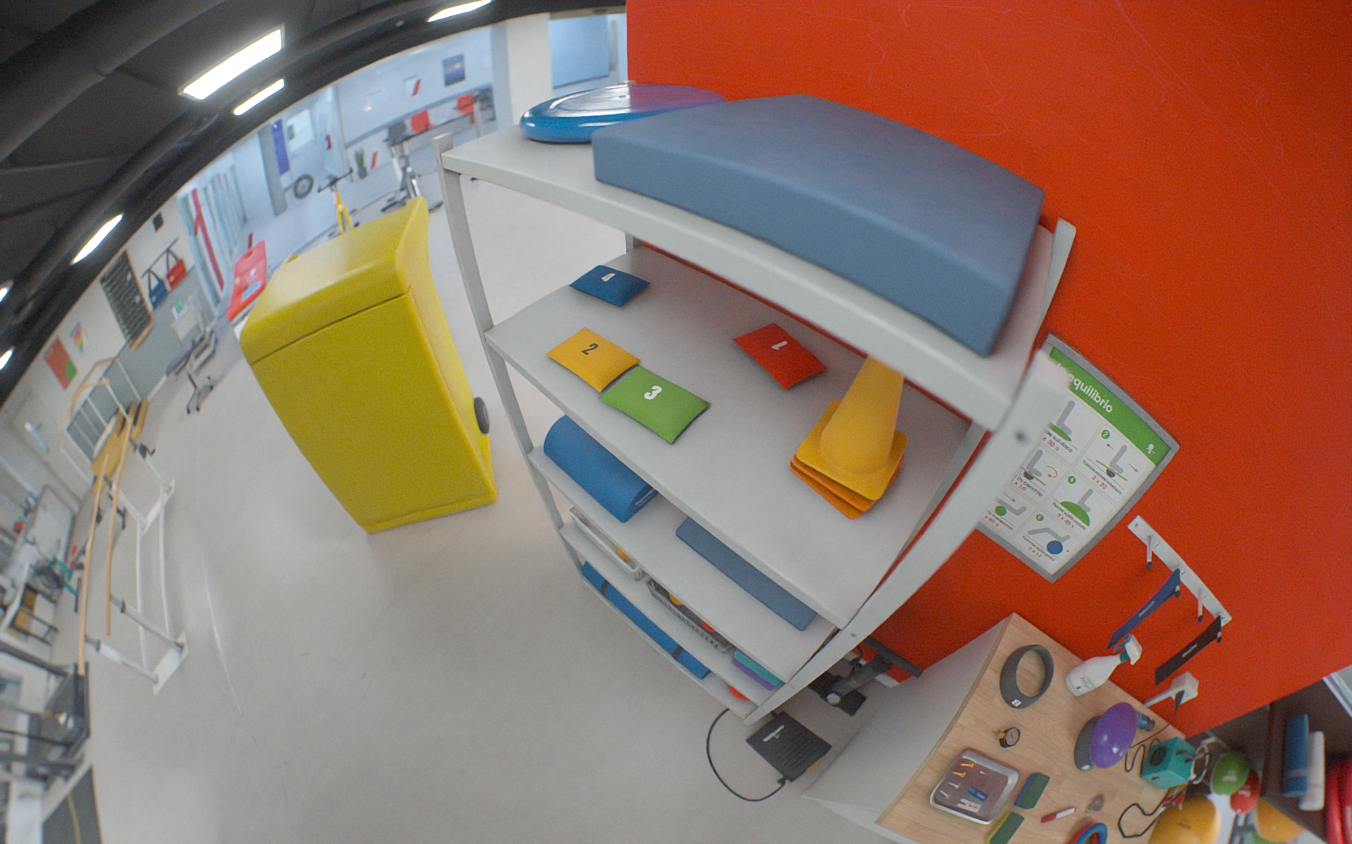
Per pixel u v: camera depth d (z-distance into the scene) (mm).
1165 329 386
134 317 1955
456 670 1591
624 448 734
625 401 765
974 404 274
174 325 2302
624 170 413
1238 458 289
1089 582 692
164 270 2298
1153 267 363
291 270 1313
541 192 487
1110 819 324
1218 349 293
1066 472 657
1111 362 503
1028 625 866
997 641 874
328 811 850
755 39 626
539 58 5473
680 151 357
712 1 609
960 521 330
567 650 1713
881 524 644
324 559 1839
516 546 2020
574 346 846
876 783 826
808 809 1237
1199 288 294
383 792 1072
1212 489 359
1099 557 652
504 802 1204
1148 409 466
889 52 496
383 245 1297
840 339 927
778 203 326
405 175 4162
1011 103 415
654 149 372
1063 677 737
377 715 1351
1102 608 674
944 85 475
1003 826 472
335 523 1995
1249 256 172
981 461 289
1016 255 265
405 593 1799
